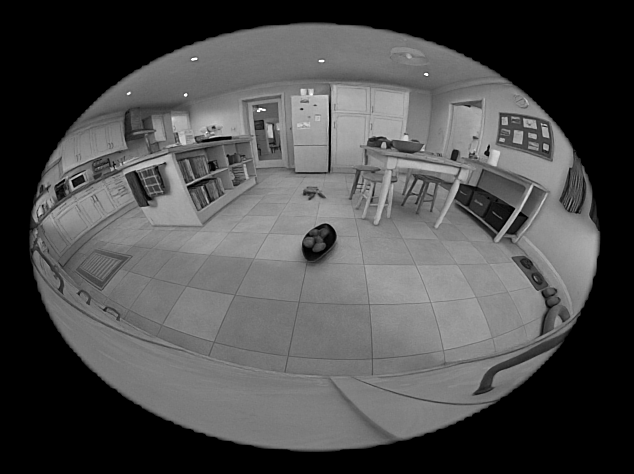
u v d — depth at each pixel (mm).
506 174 928
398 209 1702
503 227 1060
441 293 787
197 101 2205
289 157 3416
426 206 1800
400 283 878
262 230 1367
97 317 155
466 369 183
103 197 1426
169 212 1340
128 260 1004
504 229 1048
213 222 1508
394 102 1871
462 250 1098
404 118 2079
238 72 1261
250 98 2308
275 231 1352
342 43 533
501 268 885
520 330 425
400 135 2354
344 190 2199
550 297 503
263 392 132
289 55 889
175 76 756
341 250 1142
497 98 586
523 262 865
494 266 914
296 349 576
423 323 645
